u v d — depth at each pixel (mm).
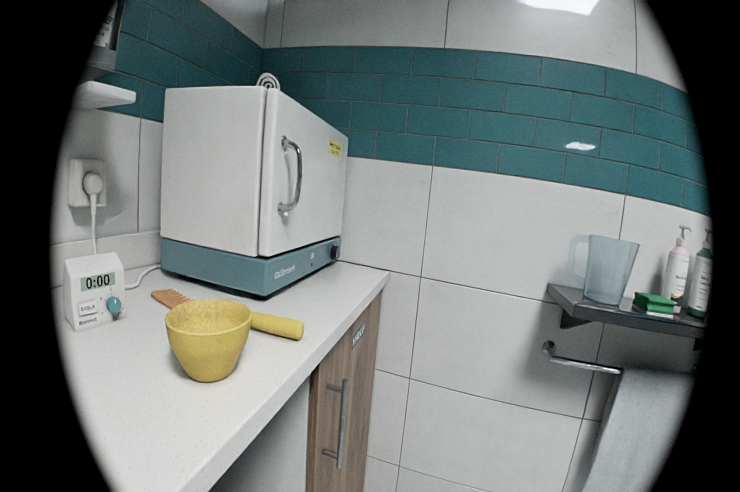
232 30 879
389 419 1058
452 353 977
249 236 577
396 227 983
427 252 965
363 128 978
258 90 542
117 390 287
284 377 377
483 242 919
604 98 789
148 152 670
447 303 965
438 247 955
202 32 769
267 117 546
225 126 565
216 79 852
